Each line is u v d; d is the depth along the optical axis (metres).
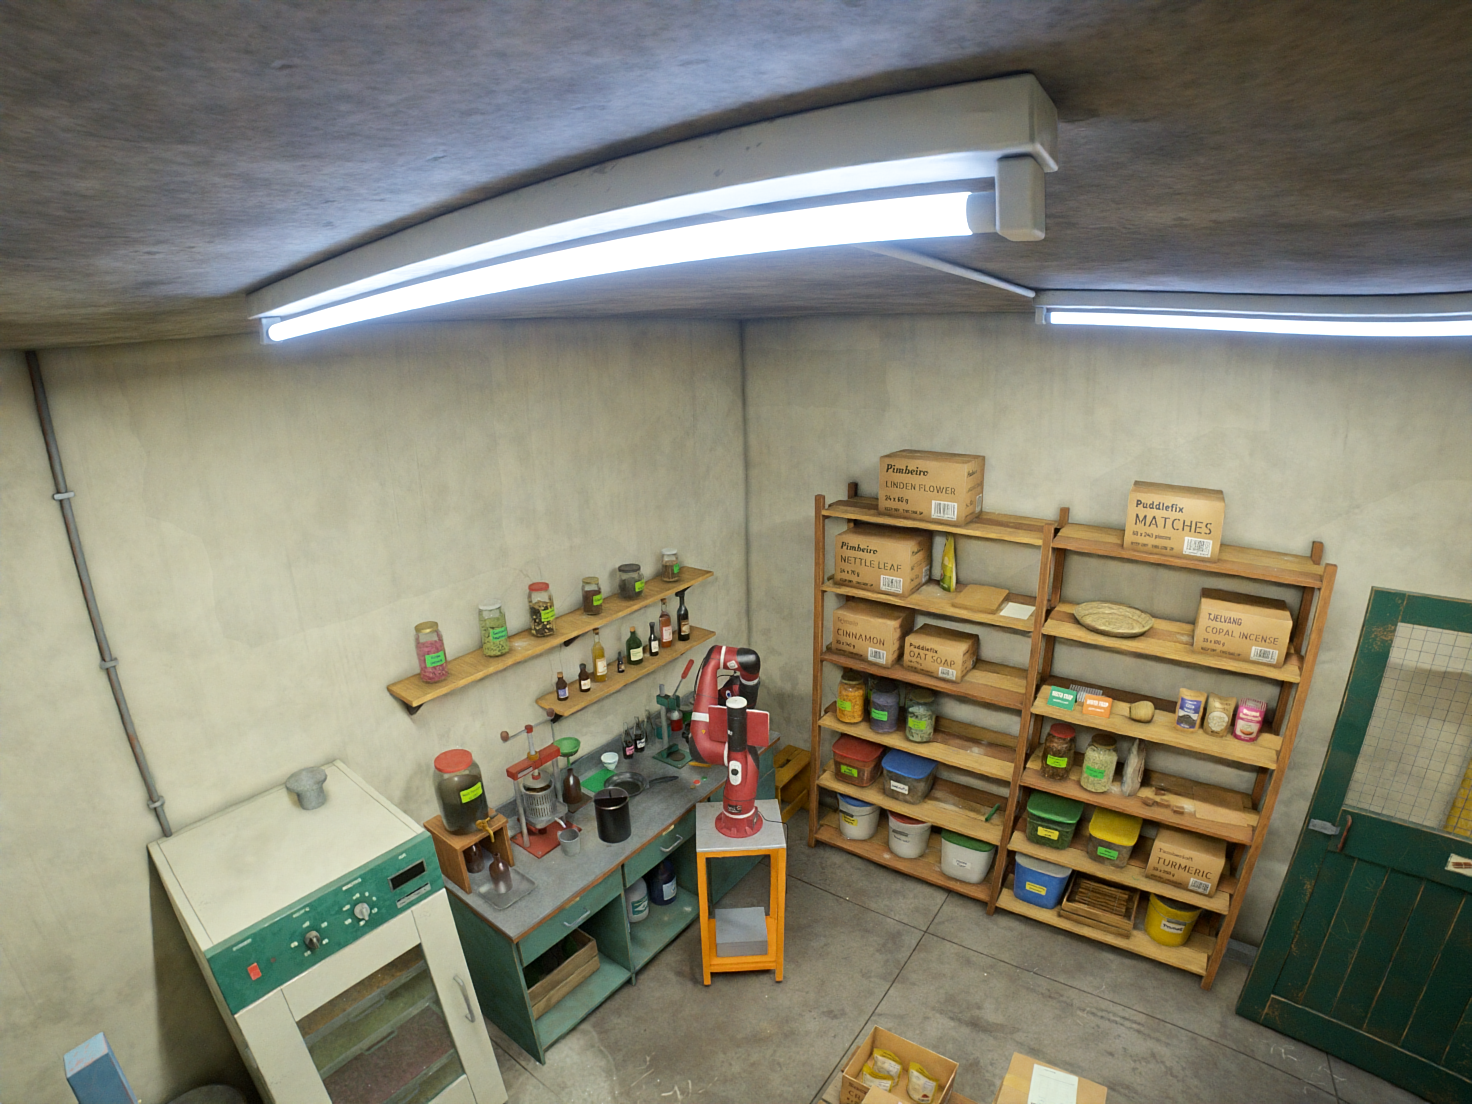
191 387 1.811
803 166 0.430
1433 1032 2.152
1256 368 2.444
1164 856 2.796
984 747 3.416
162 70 0.272
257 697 2.101
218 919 1.566
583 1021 2.866
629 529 3.447
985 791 3.670
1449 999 2.102
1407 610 1.946
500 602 2.719
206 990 2.002
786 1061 2.643
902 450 3.414
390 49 0.287
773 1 0.270
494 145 0.465
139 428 1.711
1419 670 2.288
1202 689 2.859
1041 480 3.135
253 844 1.869
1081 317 1.714
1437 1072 2.167
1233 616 2.438
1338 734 2.149
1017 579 3.318
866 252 1.139
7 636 1.512
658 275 1.448
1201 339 2.551
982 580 3.433
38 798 1.597
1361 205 0.559
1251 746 2.521
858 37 0.307
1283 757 2.356
